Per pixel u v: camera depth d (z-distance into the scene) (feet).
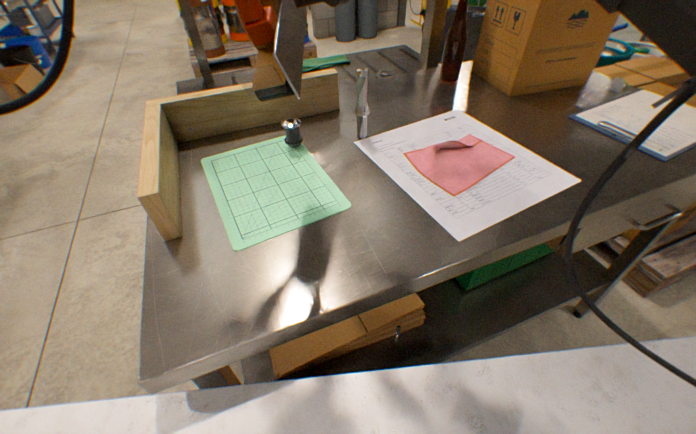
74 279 4.838
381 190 2.108
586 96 3.007
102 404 1.469
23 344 4.138
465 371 1.539
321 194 2.080
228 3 10.510
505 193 2.062
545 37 2.727
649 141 2.433
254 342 1.422
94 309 4.474
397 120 2.757
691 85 0.621
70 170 6.817
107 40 13.201
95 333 4.224
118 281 4.797
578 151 2.378
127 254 5.161
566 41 2.810
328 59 5.389
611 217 2.221
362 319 3.183
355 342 3.061
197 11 9.262
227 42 11.206
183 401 1.471
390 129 2.654
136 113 8.595
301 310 1.507
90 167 6.880
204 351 1.379
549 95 3.037
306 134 2.624
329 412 1.428
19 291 4.707
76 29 14.445
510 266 3.669
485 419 1.397
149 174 1.734
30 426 1.412
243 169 2.289
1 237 5.480
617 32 12.638
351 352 3.164
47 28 12.180
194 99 2.405
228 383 1.773
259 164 2.328
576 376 1.514
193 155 2.440
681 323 4.164
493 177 2.179
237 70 10.450
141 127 8.057
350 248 1.766
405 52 5.638
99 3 18.090
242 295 1.570
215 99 2.461
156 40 13.072
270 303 1.536
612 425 1.373
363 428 1.383
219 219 1.946
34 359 3.999
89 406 1.464
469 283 3.487
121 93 9.513
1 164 7.026
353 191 2.106
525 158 2.327
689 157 2.298
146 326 1.465
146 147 1.925
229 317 1.489
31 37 10.929
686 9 0.607
